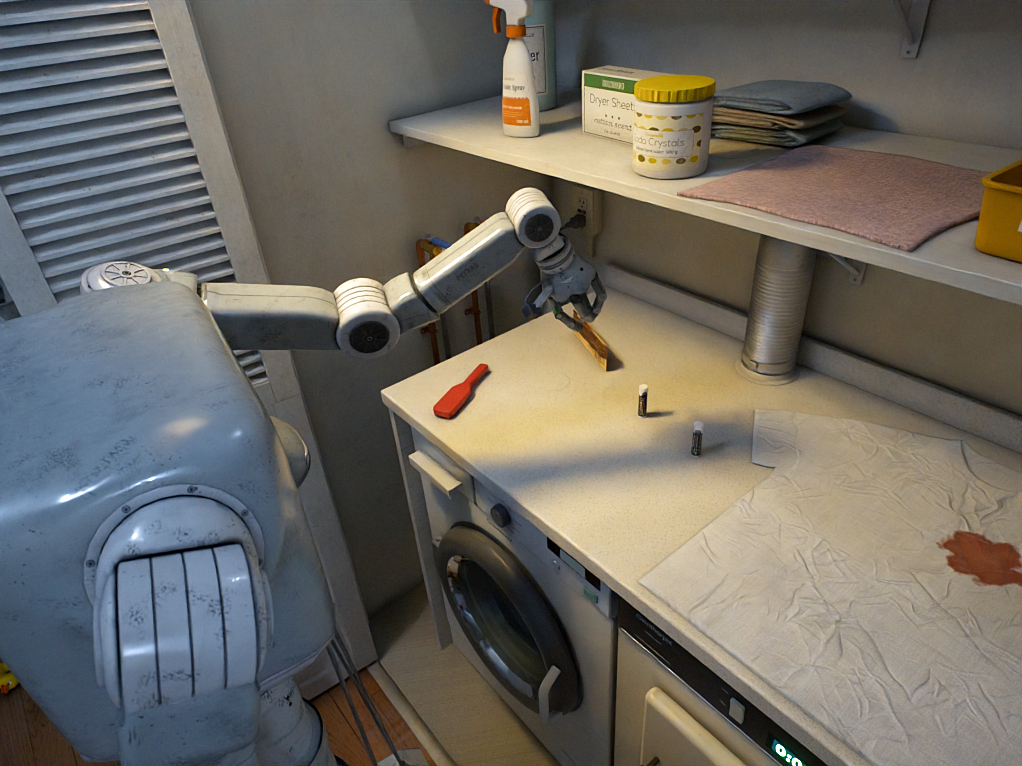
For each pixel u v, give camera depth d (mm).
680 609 910
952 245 721
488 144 1211
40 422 542
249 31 1195
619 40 1440
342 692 1821
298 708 934
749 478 1120
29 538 465
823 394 1298
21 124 948
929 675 809
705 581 948
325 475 1670
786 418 1237
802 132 1046
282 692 879
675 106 914
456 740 1689
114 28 960
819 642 856
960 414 1172
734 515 1049
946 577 924
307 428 1426
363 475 1779
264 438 545
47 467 495
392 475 1846
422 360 1751
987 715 765
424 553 1691
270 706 863
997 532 982
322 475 1501
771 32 1183
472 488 1337
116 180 1045
